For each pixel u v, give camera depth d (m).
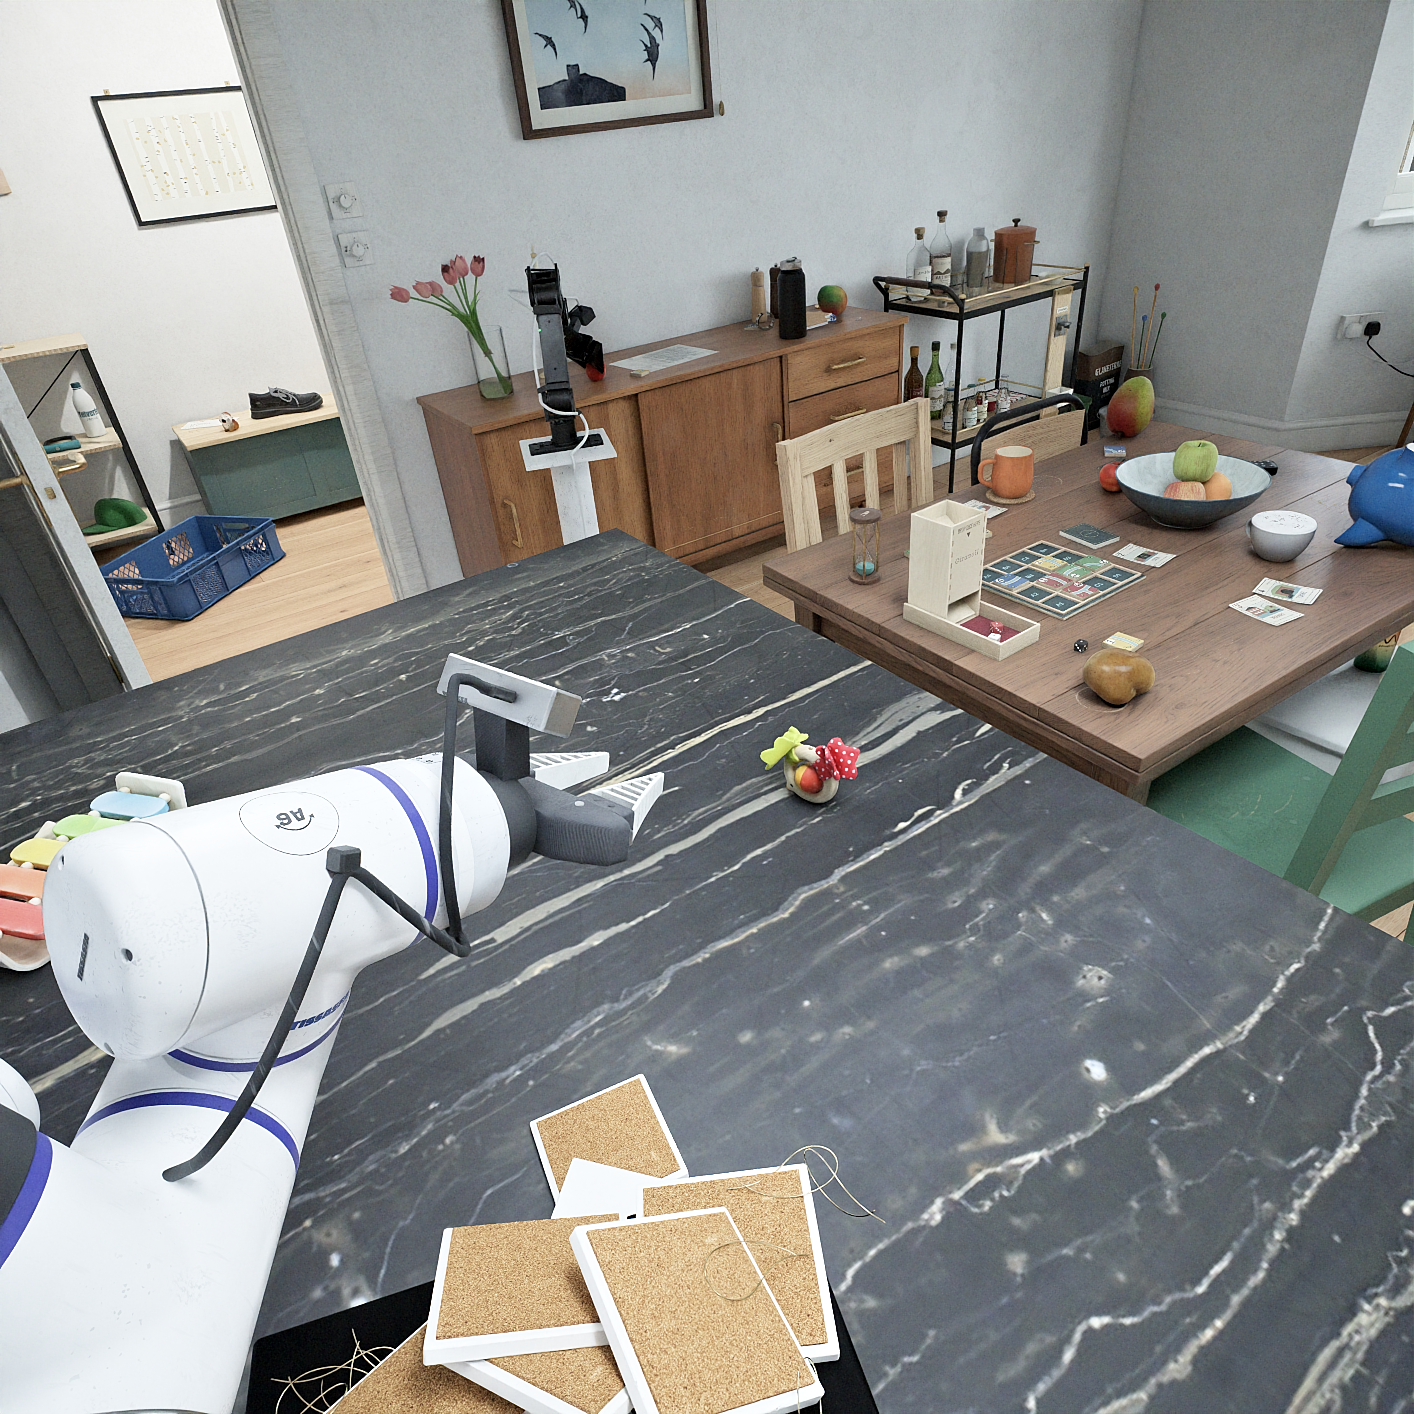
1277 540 1.673
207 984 0.395
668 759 1.214
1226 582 1.665
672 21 2.940
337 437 4.348
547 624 1.555
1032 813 1.070
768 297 3.529
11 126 3.642
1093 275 4.424
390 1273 0.708
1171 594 1.647
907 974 0.897
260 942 0.411
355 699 1.406
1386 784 1.250
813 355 3.197
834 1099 0.795
